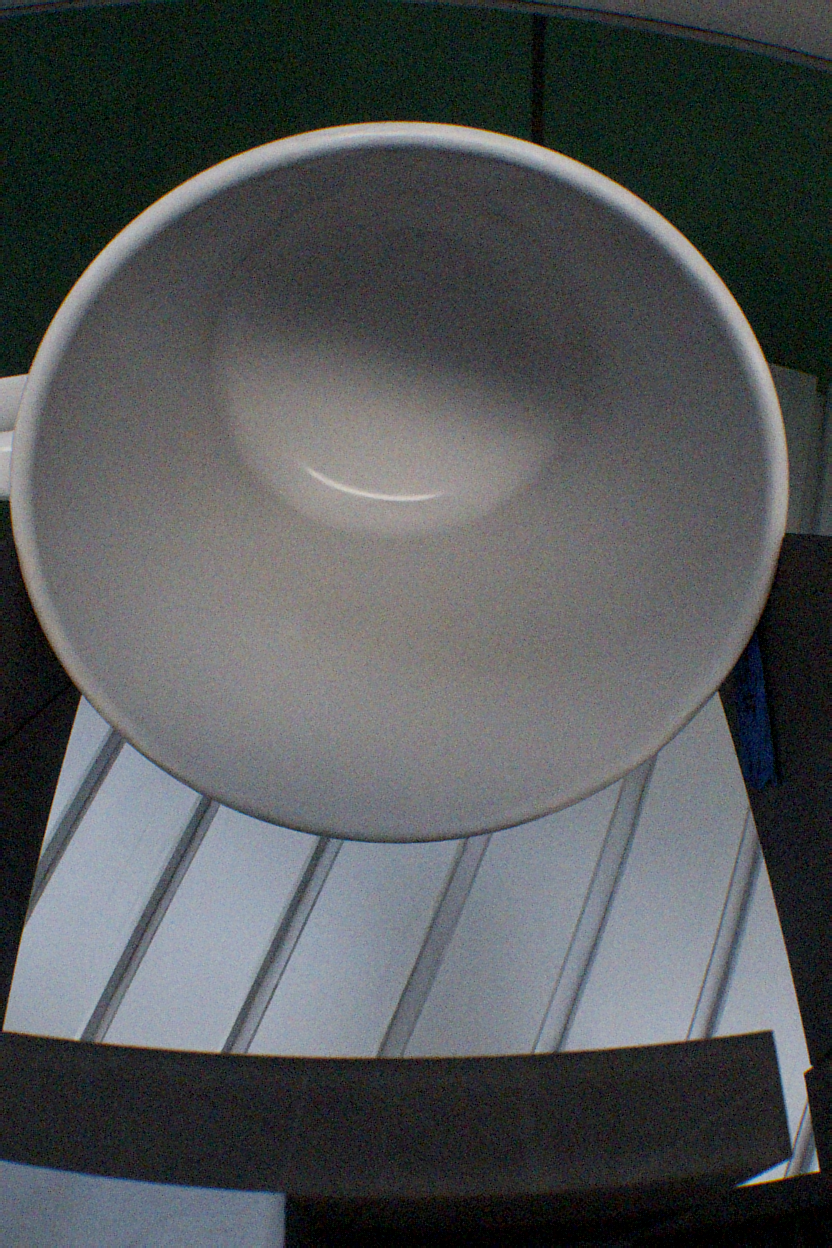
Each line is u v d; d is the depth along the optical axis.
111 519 0.121
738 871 0.345
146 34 0.543
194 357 0.148
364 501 0.179
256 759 0.121
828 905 0.082
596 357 0.151
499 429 0.174
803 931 0.087
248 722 0.126
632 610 0.129
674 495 0.126
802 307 0.532
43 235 0.755
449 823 0.117
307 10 0.493
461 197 0.146
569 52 0.459
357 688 0.142
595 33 0.442
